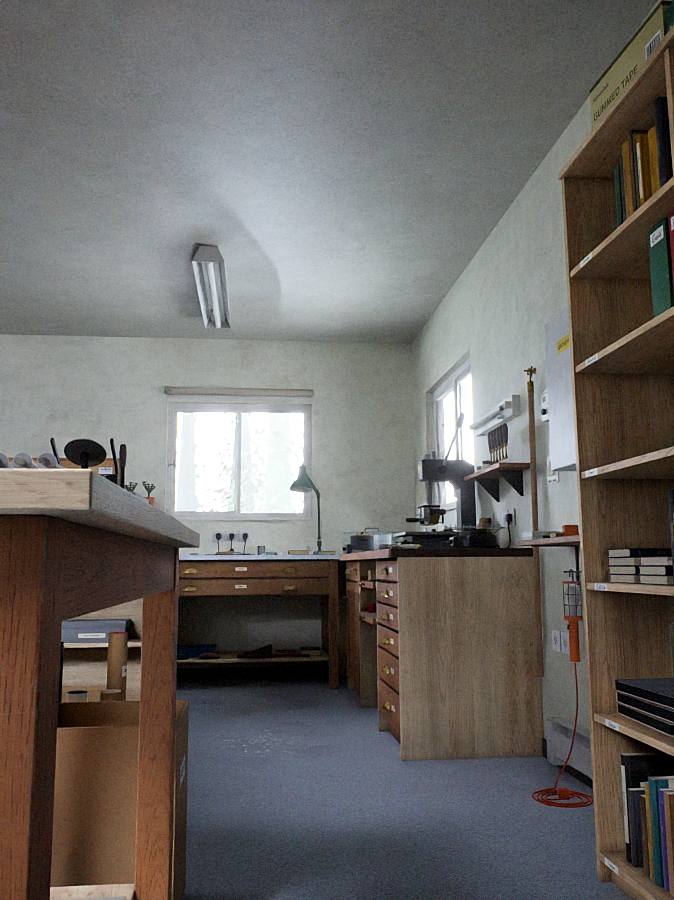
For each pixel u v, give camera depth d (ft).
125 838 5.653
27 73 9.266
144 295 16.890
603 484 7.188
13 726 1.878
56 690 2.066
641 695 6.388
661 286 6.033
